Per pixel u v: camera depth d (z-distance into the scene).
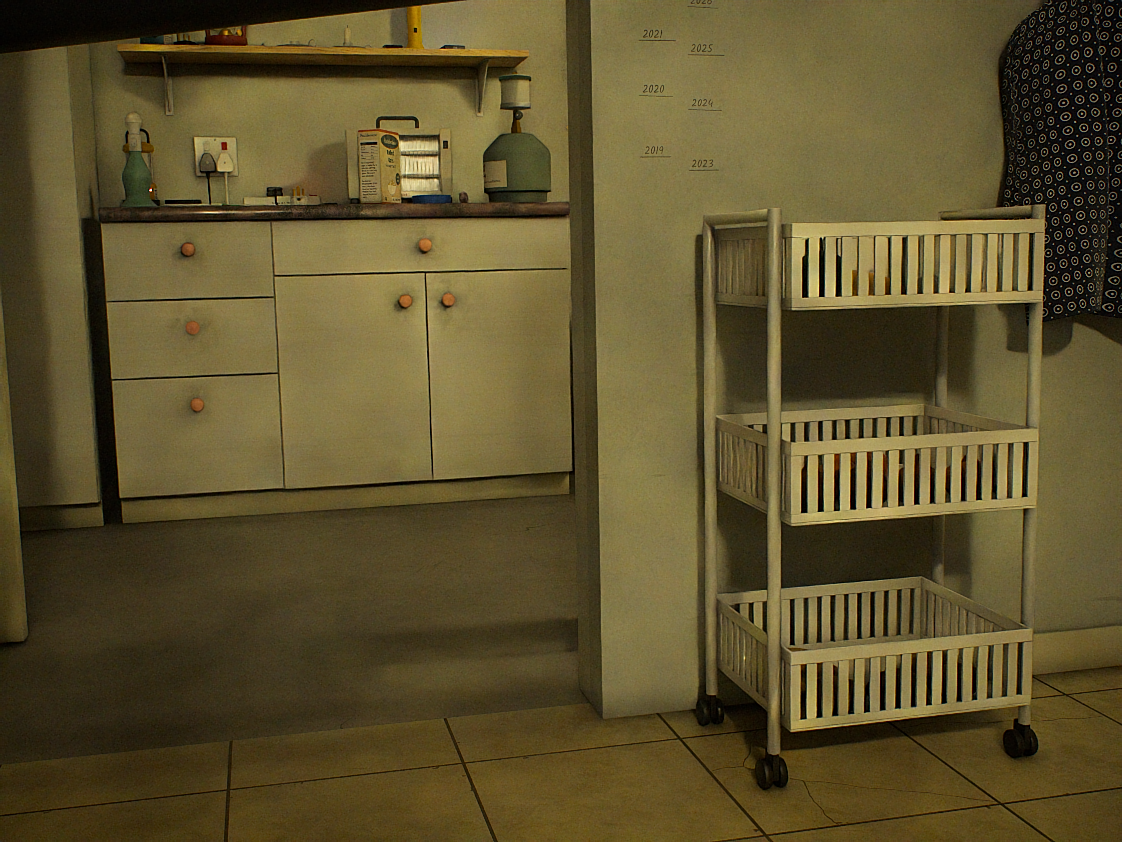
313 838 1.590
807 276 1.598
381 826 1.619
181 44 3.704
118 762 1.846
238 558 3.097
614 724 1.952
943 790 1.689
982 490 1.690
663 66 1.871
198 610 2.642
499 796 1.701
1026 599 1.754
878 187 1.973
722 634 1.911
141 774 1.800
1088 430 2.114
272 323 3.516
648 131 1.877
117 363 3.434
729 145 1.909
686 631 1.990
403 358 3.612
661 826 1.602
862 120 1.953
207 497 3.583
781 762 1.702
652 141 1.881
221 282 3.471
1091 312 2.036
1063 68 1.907
